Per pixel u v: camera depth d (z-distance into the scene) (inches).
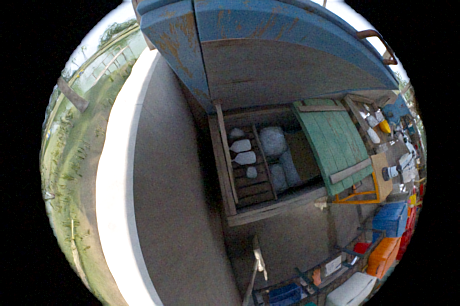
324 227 46.68
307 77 9.67
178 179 15.60
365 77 6.11
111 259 4.74
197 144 34.27
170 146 15.02
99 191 6.51
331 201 50.44
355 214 47.79
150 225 7.51
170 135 15.58
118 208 6.25
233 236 46.11
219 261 24.92
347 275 20.39
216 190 52.31
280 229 47.13
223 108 28.07
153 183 9.55
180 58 4.49
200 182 28.24
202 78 7.82
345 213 48.42
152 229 7.56
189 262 11.16
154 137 11.14
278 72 8.55
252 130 39.07
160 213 9.38
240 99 19.79
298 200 25.32
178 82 22.59
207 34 3.20
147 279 4.78
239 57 5.68
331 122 31.07
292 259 42.23
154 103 11.68
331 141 28.73
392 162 60.17
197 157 30.75
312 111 31.70
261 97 20.39
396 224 19.23
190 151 24.94
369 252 22.08
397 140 72.13
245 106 31.19
